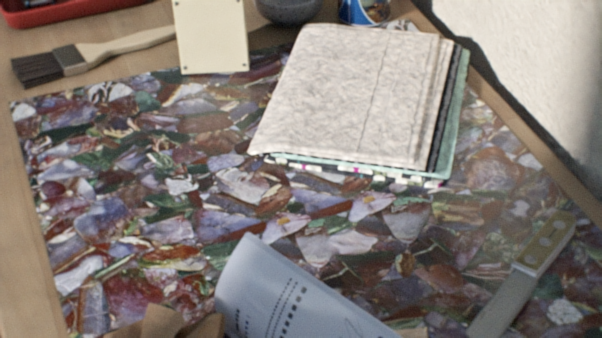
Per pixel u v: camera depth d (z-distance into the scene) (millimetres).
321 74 1169
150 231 1007
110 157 1103
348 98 1130
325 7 1357
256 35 1303
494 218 1014
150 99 1189
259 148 1073
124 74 1236
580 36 1046
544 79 1135
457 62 1205
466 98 1180
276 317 810
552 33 1096
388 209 1027
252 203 1038
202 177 1073
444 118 1116
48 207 1039
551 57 1109
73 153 1110
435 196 1042
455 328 899
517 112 1213
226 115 1161
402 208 1028
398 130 1082
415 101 1124
